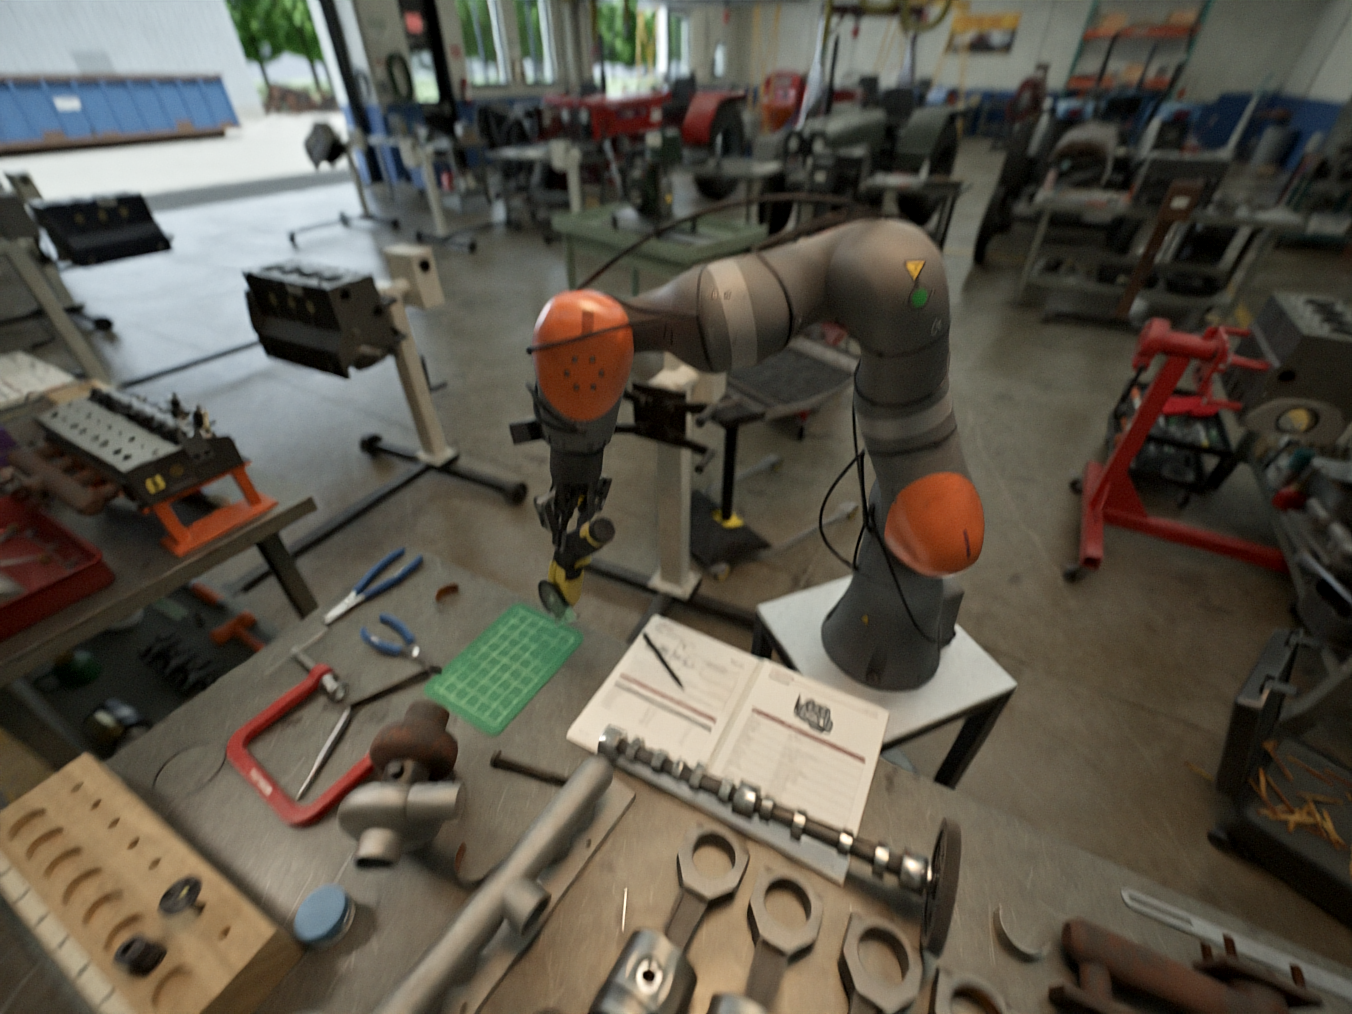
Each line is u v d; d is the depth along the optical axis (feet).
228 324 15.474
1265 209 13.874
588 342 2.199
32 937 2.290
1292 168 38.114
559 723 3.038
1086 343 14.433
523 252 21.525
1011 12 51.477
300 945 2.269
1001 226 19.645
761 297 2.238
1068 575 7.624
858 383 2.689
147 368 13.207
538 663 3.334
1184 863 4.995
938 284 2.159
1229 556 7.599
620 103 24.084
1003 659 6.718
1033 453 10.311
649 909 2.367
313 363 6.981
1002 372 13.055
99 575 3.765
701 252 10.475
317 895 2.299
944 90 47.209
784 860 2.513
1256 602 7.437
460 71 36.980
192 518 4.419
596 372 2.271
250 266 19.991
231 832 2.604
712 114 26.414
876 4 28.912
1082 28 49.802
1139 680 6.488
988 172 38.092
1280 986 1.997
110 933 2.089
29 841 2.330
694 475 9.749
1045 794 5.469
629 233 12.092
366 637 3.431
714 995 2.012
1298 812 4.820
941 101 47.230
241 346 13.167
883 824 2.633
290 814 2.609
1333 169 20.952
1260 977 2.016
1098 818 5.295
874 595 3.459
